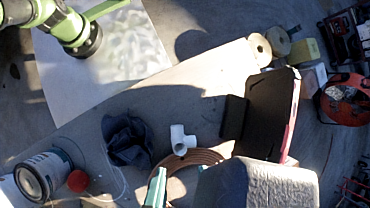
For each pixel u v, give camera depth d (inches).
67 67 17.10
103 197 12.37
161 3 40.44
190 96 13.35
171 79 13.04
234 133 12.15
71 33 12.45
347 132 61.92
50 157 9.40
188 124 13.42
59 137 11.50
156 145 13.05
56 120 17.07
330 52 54.94
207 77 13.52
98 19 17.49
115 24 17.96
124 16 18.09
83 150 11.98
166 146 13.19
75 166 11.85
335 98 40.84
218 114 13.82
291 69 7.20
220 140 13.97
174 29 41.46
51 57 16.50
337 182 63.89
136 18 18.38
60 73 16.94
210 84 13.59
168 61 19.34
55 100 16.95
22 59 33.04
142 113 12.76
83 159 11.99
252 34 30.15
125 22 18.17
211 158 13.04
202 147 13.71
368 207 52.14
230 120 12.56
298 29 36.46
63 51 16.84
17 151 33.50
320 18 53.38
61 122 17.23
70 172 11.13
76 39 13.63
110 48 18.05
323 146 55.77
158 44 19.04
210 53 13.49
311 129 52.70
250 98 11.64
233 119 12.38
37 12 6.07
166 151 13.21
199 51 42.85
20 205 7.02
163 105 13.02
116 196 12.59
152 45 18.92
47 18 7.97
